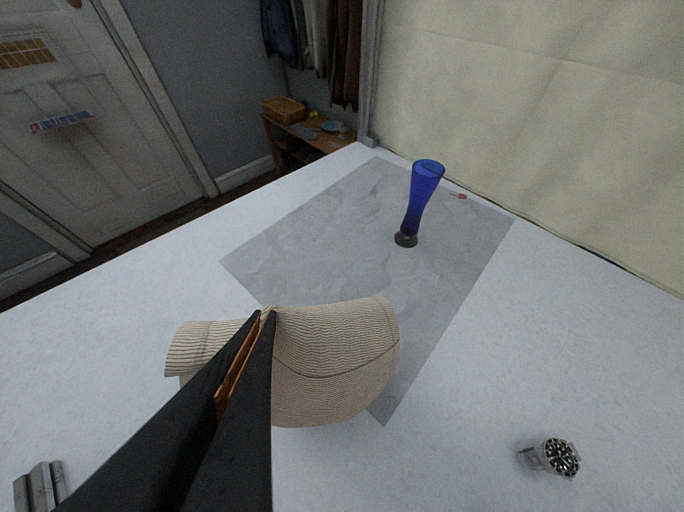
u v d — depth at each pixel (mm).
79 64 1127
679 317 492
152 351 439
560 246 604
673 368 432
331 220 651
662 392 408
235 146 1833
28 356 431
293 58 1540
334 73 1267
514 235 625
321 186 741
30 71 1046
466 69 577
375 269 555
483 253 587
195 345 151
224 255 574
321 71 1408
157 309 488
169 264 556
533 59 485
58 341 447
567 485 336
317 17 1214
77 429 368
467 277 544
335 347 199
